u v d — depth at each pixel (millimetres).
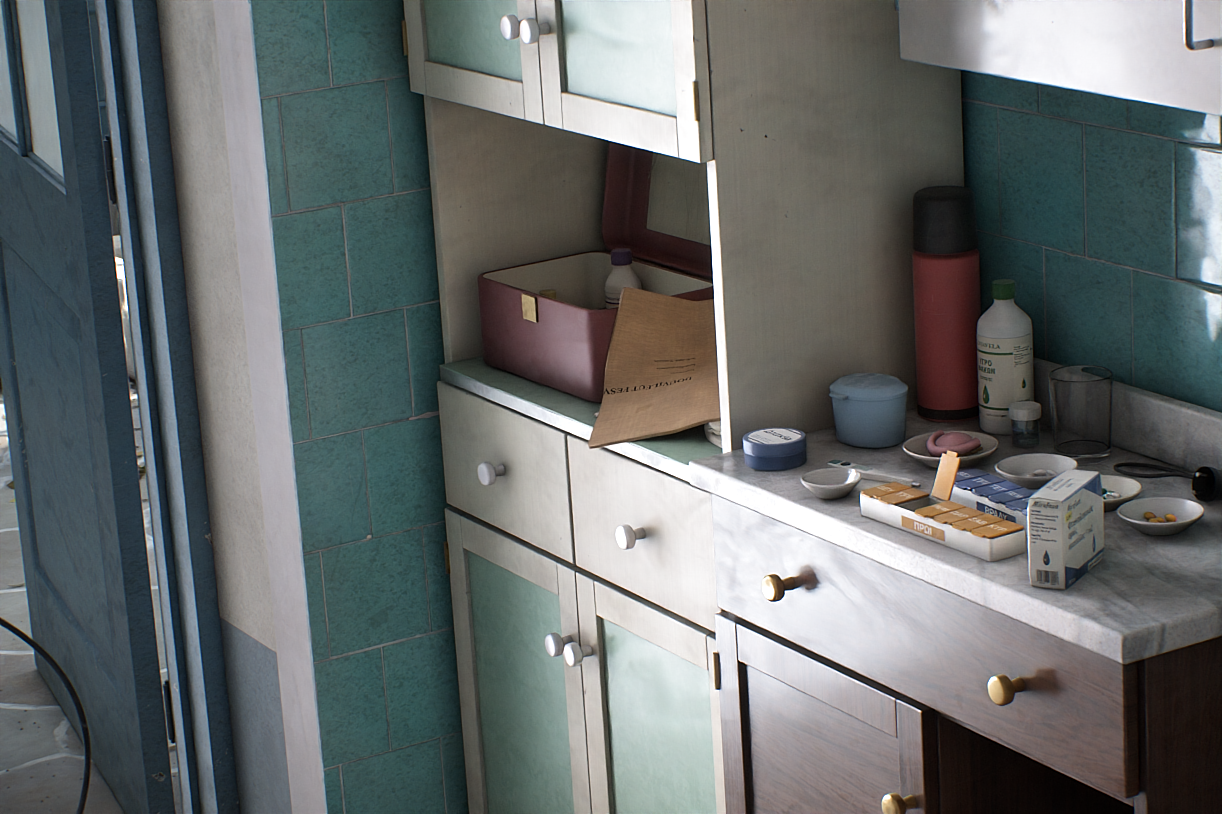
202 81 3989
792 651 3324
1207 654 2861
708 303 3798
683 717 3630
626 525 3599
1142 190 3277
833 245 3455
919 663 3112
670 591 3584
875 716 3204
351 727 4095
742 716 3449
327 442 3988
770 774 3429
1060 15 3071
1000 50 3167
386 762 4134
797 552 3275
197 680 4336
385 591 4079
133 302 4229
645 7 3392
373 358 3998
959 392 3476
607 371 3744
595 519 3711
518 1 3627
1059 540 2900
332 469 4000
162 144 4117
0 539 6133
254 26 3815
